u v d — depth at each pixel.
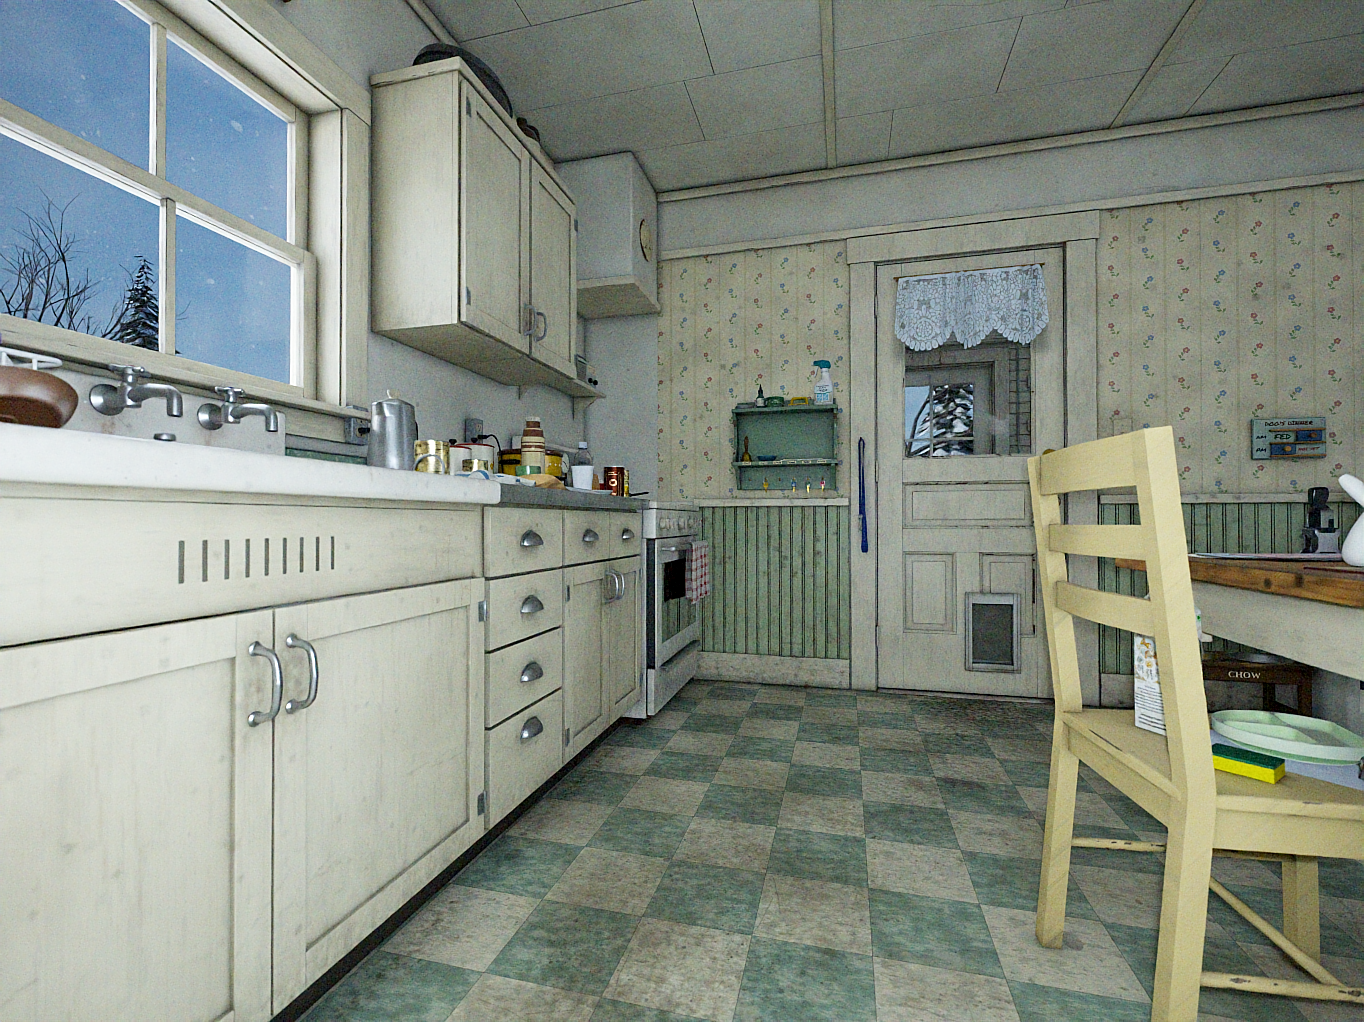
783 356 3.176
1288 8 2.143
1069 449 1.063
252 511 0.879
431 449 1.500
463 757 1.343
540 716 1.666
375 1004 1.066
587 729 1.969
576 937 1.237
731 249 3.232
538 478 1.775
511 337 2.072
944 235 2.961
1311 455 2.582
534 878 1.442
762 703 2.828
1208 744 0.837
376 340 1.919
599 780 1.988
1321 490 1.287
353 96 1.805
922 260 3.010
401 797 1.156
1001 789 1.919
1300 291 2.619
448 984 1.112
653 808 1.794
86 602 0.686
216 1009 0.815
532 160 2.215
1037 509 1.228
